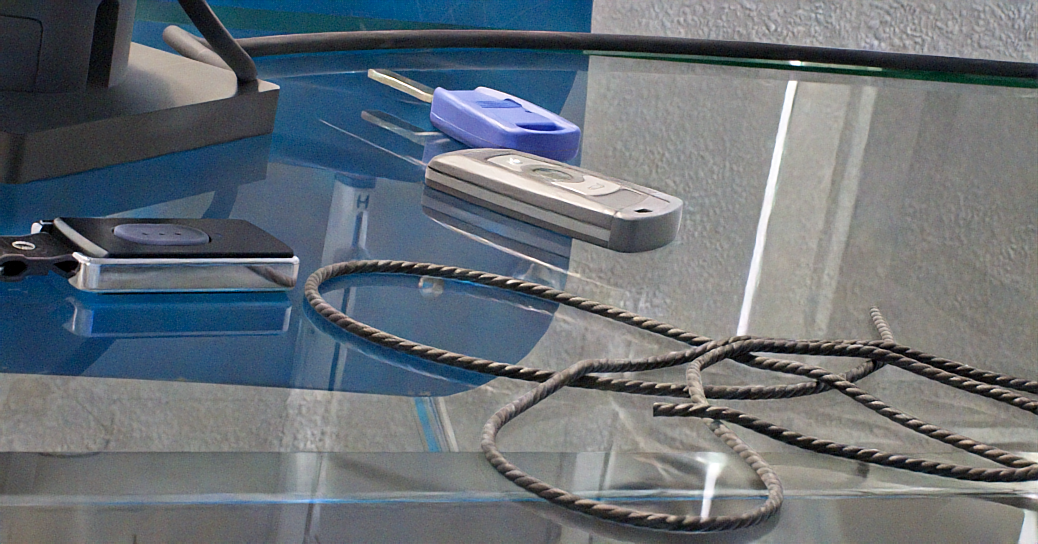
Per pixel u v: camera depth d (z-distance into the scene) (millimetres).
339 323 769
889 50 2314
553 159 991
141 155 903
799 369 791
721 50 1239
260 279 783
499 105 1009
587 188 919
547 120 1002
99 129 879
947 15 2329
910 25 2316
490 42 1167
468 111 993
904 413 773
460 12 1252
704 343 810
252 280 782
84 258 755
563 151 993
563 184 918
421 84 1041
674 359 788
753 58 1252
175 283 769
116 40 918
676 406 738
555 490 667
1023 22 2366
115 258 758
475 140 990
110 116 885
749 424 737
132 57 969
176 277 768
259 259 782
